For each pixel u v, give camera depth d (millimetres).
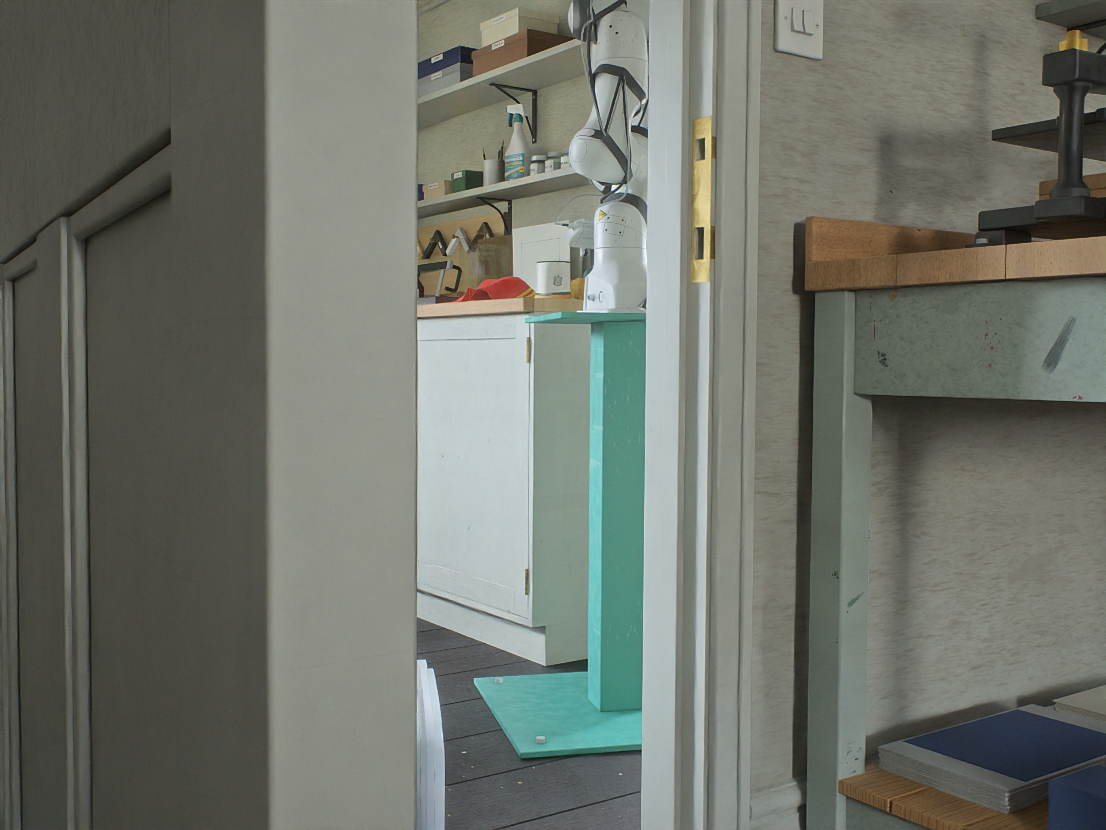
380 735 300
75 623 601
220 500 321
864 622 1553
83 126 521
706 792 1529
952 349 1396
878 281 1449
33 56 679
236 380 305
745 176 1501
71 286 593
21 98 738
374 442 295
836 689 1534
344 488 292
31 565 841
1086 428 2003
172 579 432
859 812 1528
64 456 606
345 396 291
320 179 285
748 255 1501
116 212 485
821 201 1606
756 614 1568
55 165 604
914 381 1442
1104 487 2043
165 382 437
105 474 557
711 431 1508
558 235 3510
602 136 2353
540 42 3633
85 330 597
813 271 1536
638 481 2454
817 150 1598
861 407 1532
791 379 1587
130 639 508
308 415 286
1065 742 1601
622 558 2454
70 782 614
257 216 285
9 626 922
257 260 286
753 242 1505
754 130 1497
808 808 1579
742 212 1501
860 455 1535
